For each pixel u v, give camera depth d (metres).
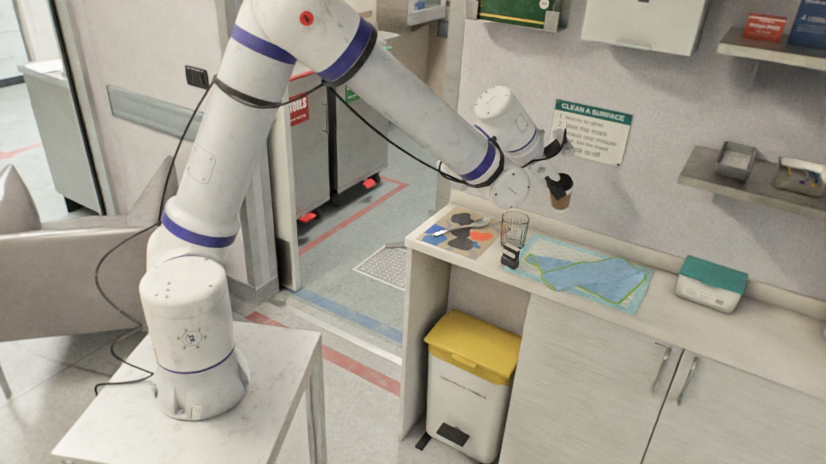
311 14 0.909
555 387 1.645
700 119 1.421
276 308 2.822
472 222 1.805
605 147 1.575
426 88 1.093
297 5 0.898
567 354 1.575
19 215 2.210
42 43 5.776
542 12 1.448
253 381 1.245
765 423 1.346
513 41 1.596
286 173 2.603
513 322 2.004
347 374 2.454
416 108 1.076
